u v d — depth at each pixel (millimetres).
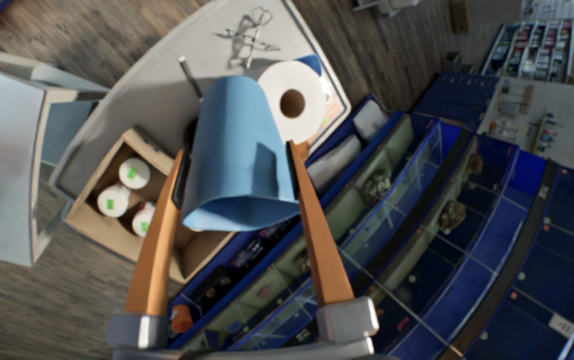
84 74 735
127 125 364
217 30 376
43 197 799
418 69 1939
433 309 965
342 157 1605
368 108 1630
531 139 1279
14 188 245
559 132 1091
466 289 905
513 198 969
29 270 830
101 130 338
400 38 1640
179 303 1519
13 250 266
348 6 1272
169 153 427
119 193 338
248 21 396
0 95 187
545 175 650
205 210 132
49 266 908
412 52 1794
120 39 763
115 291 1233
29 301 863
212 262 1524
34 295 879
